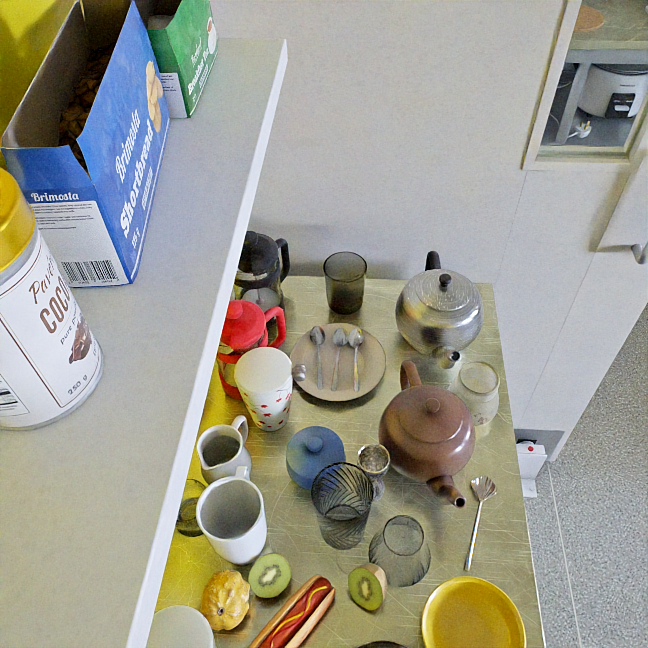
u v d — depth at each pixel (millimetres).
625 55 1863
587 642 1564
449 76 950
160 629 657
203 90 586
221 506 811
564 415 1683
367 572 774
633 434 1956
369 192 1136
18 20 496
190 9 546
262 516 745
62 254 388
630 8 1972
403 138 1041
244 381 871
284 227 1219
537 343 1447
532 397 1626
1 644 270
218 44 649
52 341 313
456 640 759
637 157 1032
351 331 1083
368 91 979
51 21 547
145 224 446
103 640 270
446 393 876
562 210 1136
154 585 299
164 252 436
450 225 1184
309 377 1025
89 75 471
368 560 836
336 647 766
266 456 943
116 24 482
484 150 1048
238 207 468
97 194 354
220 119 551
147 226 452
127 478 321
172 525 324
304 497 898
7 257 268
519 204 1132
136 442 335
